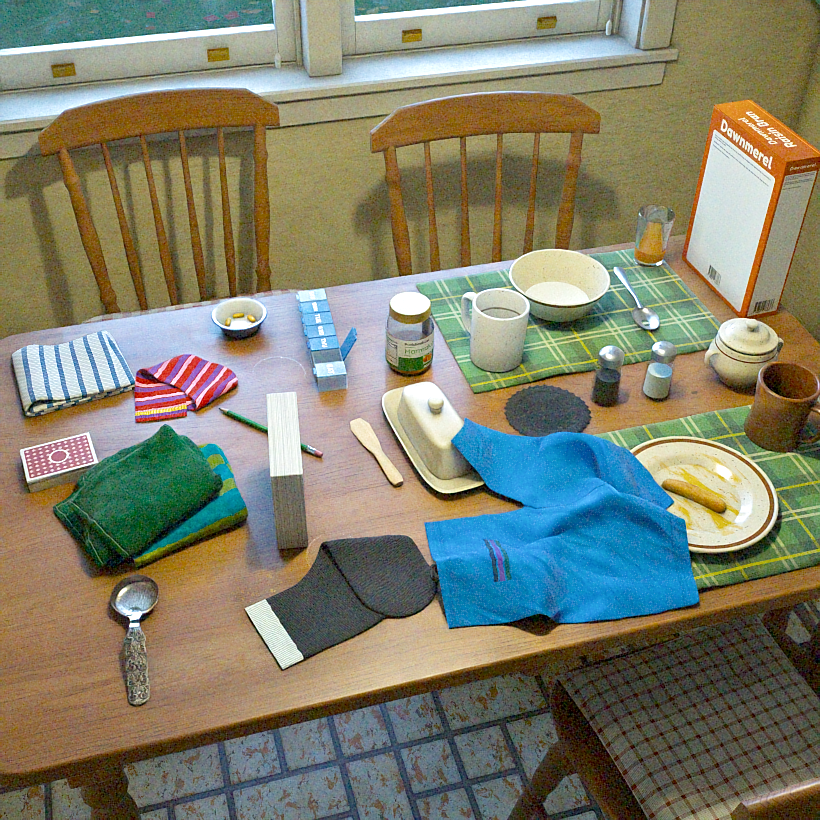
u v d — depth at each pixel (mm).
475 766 1878
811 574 1251
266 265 2140
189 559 1255
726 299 1668
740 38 2333
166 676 1130
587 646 1178
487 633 1179
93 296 2296
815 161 1474
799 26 2355
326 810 1811
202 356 1552
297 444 1227
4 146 2016
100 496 1263
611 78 2291
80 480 1314
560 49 2264
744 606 1218
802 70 2434
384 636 1174
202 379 1504
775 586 1236
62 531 1286
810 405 1356
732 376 1481
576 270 1668
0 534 1281
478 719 1951
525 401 1481
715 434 1432
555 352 1566
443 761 1884
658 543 1258
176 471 1276
